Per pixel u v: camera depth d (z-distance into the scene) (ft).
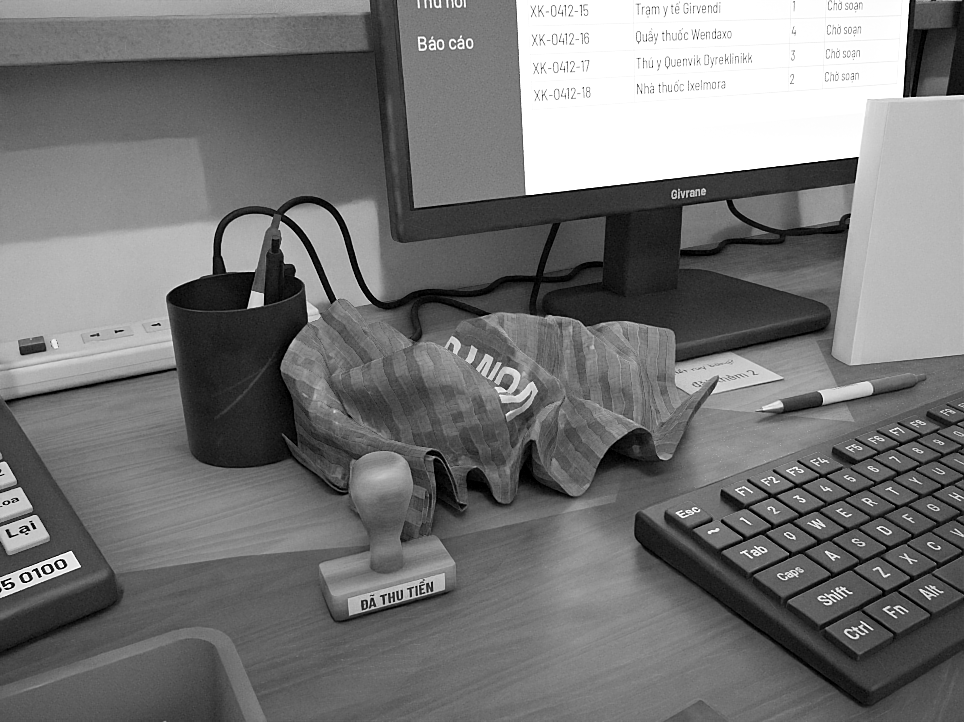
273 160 2.566
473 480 1.628
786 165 2.414
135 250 2.457
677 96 2.207
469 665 1.165
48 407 1.976
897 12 2.463
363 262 2.808
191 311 1.581
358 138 2.670
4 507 1.334
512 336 1.658
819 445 1.593
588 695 1.110
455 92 1.950
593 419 1.657
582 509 1.525
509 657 1.178
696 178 2.294
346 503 1.560
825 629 1.138
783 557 1.275
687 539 1.329
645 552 1.401
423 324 2.455
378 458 1.232
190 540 1.459
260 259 1.774
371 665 1.169
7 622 1.179
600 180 2.164
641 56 2.136
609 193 2.188
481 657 1.179
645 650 1.186
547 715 1.080
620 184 2.194
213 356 1.603
